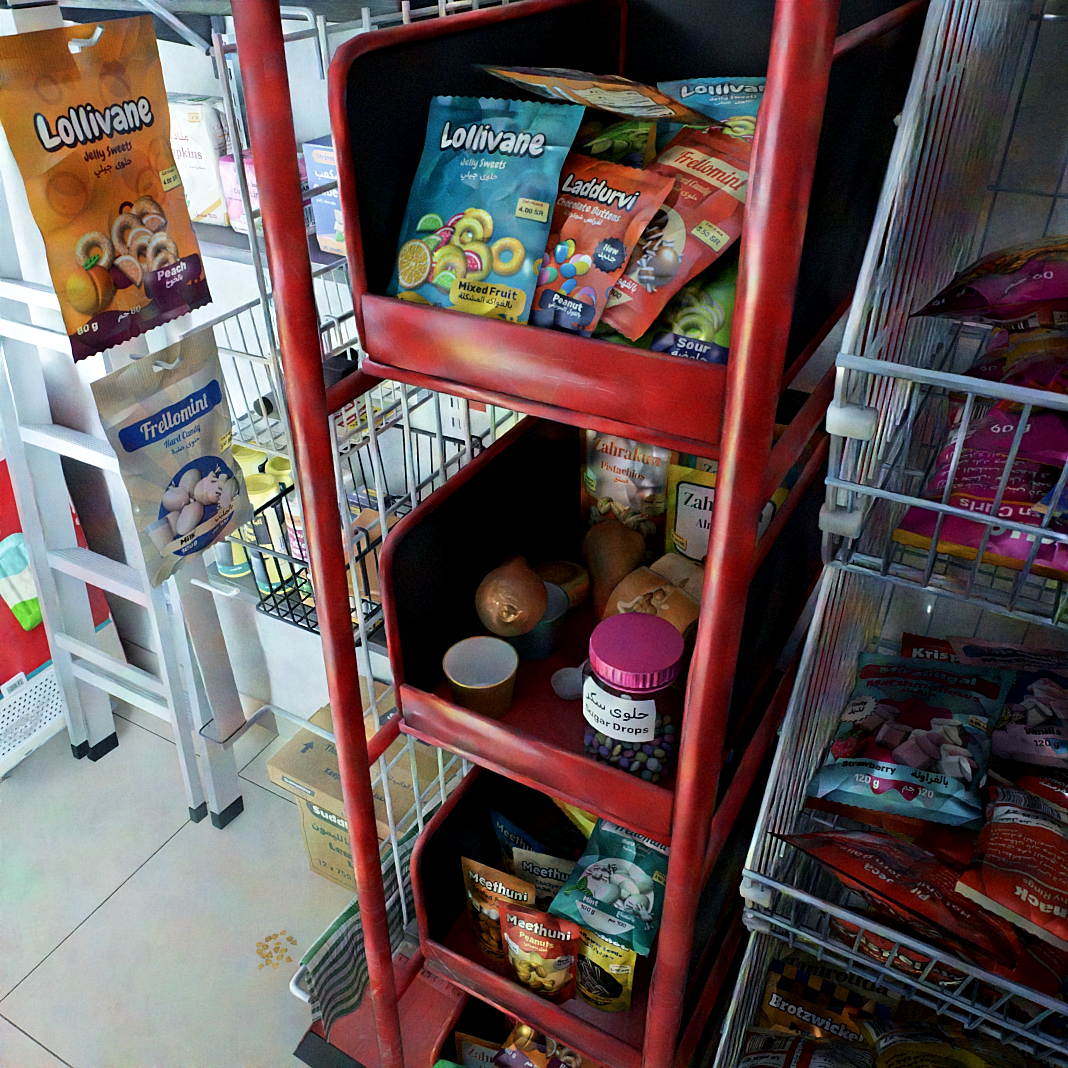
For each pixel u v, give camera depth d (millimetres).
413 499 904
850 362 454
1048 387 578
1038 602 577
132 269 612
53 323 1802
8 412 1658
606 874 994
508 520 962
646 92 561
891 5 777
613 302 597
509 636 885
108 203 584
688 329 593
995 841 705
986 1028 761
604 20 856
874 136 701
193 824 1969
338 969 1157
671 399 572
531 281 618
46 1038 1607
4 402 1645
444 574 874
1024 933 677
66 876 1870
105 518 2078
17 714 1948
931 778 842
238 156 605
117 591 1747
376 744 890
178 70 1341
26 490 1735
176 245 640
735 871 1155
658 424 586
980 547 521
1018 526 487
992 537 557
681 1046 1032
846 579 740
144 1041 1601
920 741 867
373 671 1865
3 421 1654
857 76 605
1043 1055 711
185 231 646
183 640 1727
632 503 1010
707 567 566
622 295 595
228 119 592
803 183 436
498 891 1037
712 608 573
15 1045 1598
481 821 1119
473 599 941
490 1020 1354
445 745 862
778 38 409
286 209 591
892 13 642
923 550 1149
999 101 767
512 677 860
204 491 721
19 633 1906
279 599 1553
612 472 1010
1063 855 690
